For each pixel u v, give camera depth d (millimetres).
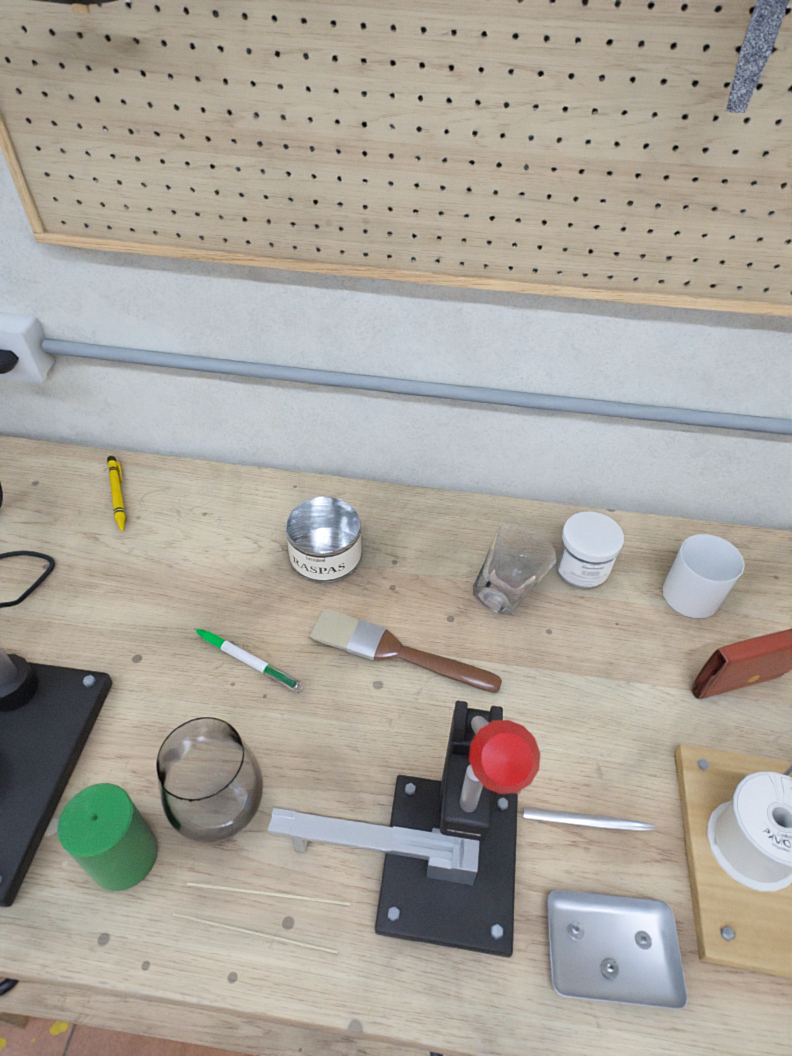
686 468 956
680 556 856
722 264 732
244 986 637
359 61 645
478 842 664
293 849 708
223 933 662
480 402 902
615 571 932
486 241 747
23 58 686
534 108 670
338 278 824
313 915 672
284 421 997
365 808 734
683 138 653
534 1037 618
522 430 948
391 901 668
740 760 756
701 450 931
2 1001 1225
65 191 775
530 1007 631
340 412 971
